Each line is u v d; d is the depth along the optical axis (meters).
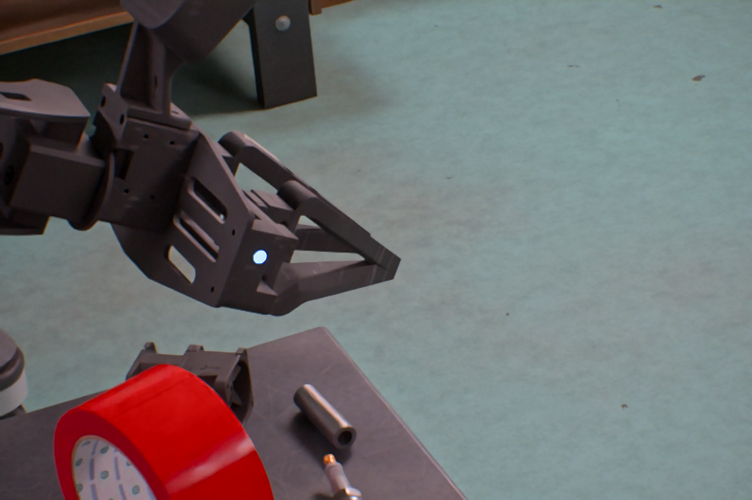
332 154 3.331
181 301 2.993
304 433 1.186
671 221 3.073
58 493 1.156
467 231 3.095
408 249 3.065
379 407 1.202
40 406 2.796
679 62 3.510
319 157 3.326
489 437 2.658
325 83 3.547
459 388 2.755
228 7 0.883
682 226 3.058
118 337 2.926
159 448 1.007
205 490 1.009
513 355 2.810
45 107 0.886
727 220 3.063
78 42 3.769
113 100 0.902
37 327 2.965
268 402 1.215
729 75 3.455
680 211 3.095
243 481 1.021
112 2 3.393
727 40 3.567
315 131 3.402
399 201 3.187
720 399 2.687
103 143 0.904
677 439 2.622
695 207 3.102
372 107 3.458
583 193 3.163
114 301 3.008
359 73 3.569
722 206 3.098
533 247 3.042
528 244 3.050
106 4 3.388
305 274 0.938
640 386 2.726
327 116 3.444
